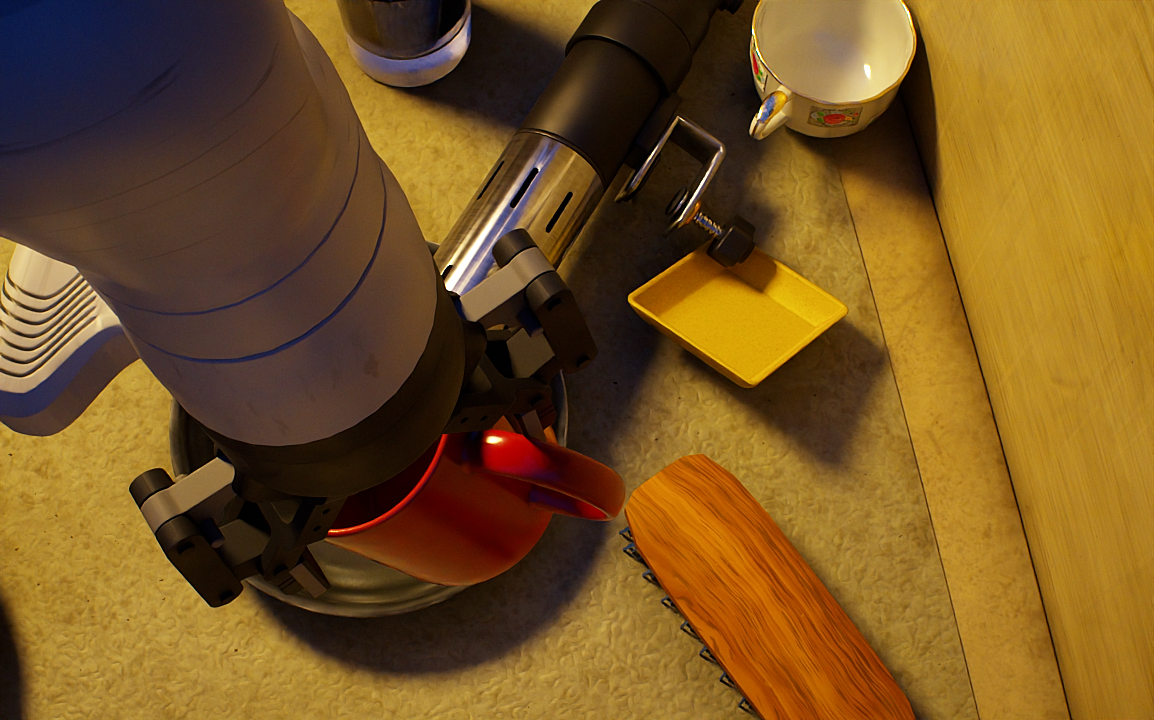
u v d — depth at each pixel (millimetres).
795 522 923
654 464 933
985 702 892
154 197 295
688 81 1008
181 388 408
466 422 524
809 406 944
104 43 252
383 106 1002
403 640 901
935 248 976
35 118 256
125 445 935
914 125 995
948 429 941
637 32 923
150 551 916
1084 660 856
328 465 448
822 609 865
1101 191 732
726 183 987
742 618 863
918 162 993
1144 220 691
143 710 888
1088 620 842
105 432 937
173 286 349
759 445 936
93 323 430
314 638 901
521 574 913
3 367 428
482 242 873
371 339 406
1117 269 730
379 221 391
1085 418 802
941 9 902
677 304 943
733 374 890
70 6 248
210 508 501
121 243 318
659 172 989
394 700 891
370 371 415
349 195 369
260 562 541
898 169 992
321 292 378
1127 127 690
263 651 899
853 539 920
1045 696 893
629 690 893
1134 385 734
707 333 929
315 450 437
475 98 1004
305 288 372
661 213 980
